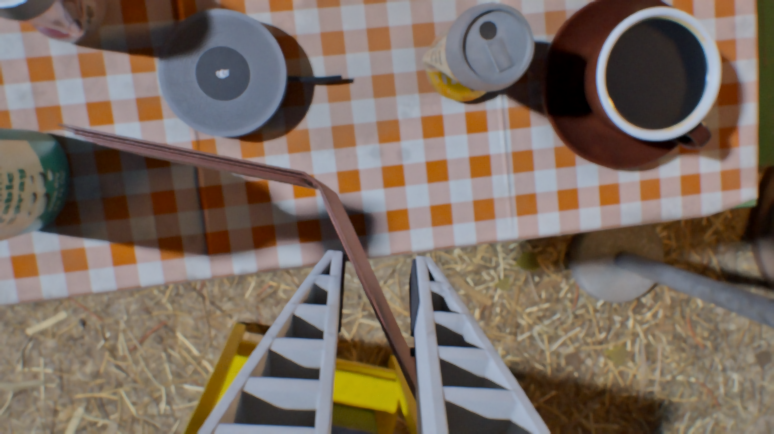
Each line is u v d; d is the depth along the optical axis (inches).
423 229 20.80
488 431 5.36
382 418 46.70
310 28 19.65
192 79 18.61
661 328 54.90
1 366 48.83
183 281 20.13
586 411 54.98
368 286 6.16
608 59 18.16
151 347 49.99
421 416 5.48
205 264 20.10
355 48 19.88
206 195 19.86
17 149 16.08
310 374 5.60
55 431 49.87
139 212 19.68
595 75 18.11
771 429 57.26
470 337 5.82
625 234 51.80
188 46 18.47
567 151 21.06
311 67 19.79
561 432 54.93
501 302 52.95
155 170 19.60
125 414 50.35
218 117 18.82
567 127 20.34
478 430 5.35
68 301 48.85
